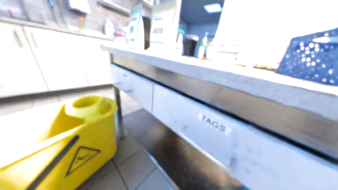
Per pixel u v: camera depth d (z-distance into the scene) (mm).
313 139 141
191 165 523
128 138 880
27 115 477
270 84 131
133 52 340
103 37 1435
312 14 1131
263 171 169
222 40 1779
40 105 1113
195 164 530
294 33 1243
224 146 207
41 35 1045
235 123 183
